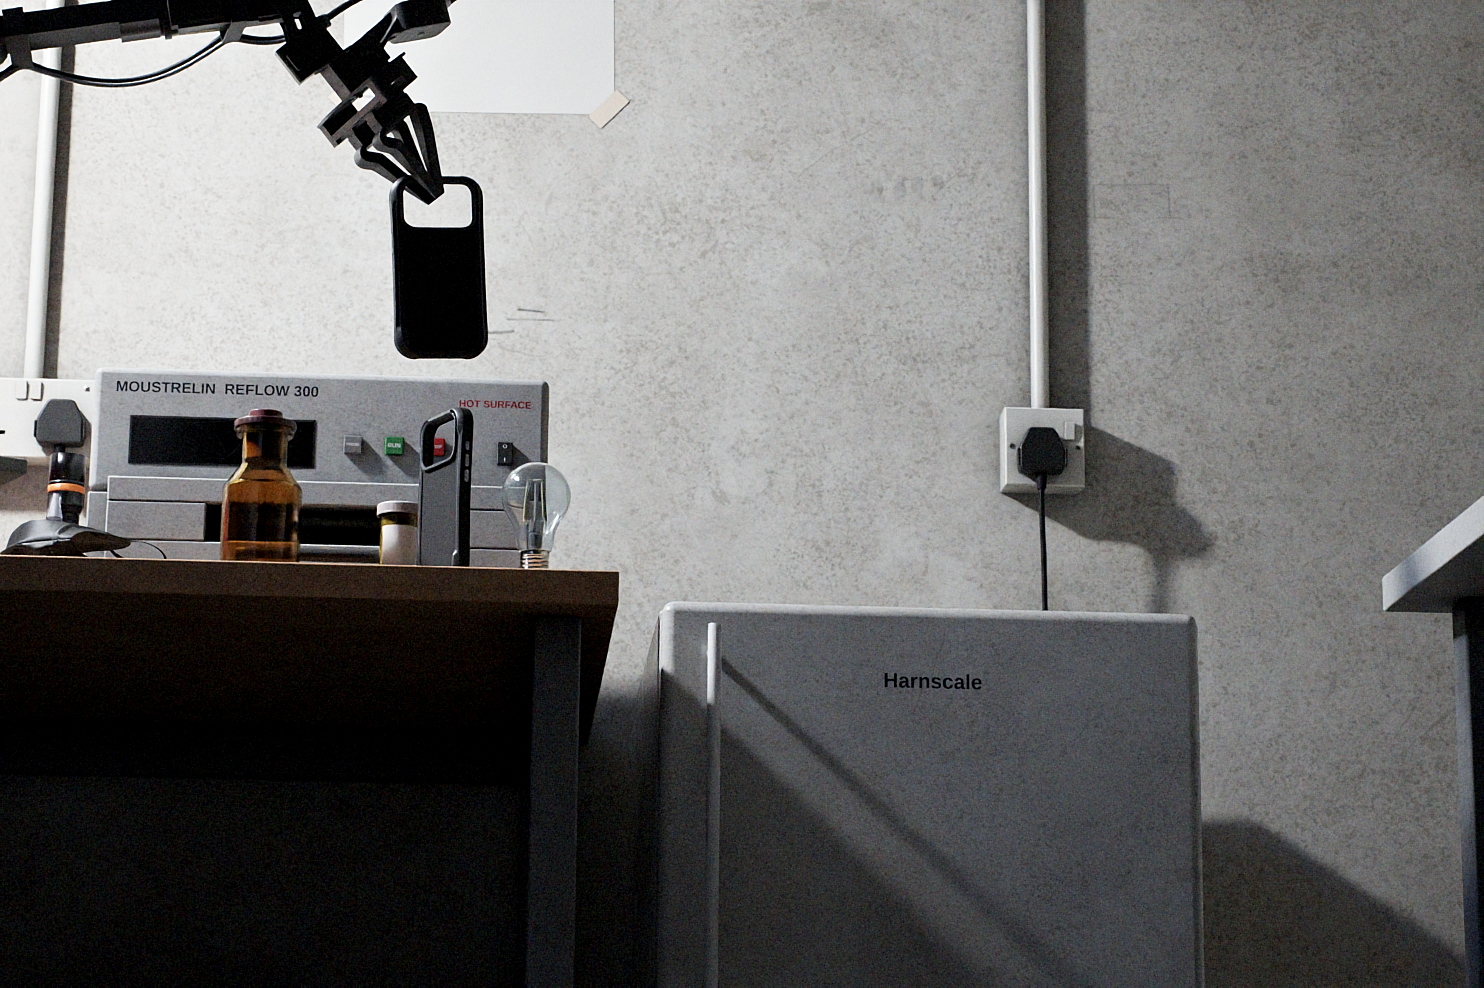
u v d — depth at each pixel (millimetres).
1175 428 3820
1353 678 3769
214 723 3578
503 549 3206
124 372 3241
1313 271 3873
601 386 3786
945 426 3803
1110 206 3874
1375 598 3791
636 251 3824
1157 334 3844
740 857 3115
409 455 3241
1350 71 3931
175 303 3775
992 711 3161
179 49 3842
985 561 3771
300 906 3635
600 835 3673
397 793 3669
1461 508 3821
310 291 3788
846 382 3806
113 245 3785
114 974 3606
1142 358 3836
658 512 3758
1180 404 3827
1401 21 3949
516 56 3866
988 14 3917
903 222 3853
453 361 3781
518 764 3609
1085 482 3799
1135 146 3893
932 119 3883
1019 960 3111
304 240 3801
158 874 3632
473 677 3307
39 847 3630
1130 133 3896
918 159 3871
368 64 2996
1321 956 3696
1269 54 3929
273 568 2953
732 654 3157
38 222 3763
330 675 3305
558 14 3881
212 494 3197
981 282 3843
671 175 3847
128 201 3798
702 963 3091
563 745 2986
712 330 3810
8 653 3215
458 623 3053
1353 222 3890
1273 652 3769
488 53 3865
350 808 3662
